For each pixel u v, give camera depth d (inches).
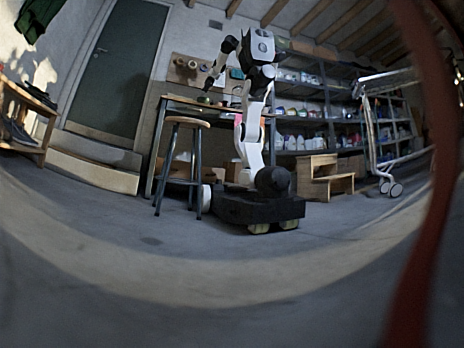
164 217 31.55
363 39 137.67
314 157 59.50
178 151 74.63
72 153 49.28
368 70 124.62
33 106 43.97
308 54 105.35
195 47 106.47
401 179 41.63
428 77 5.38
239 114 67.00
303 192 54.03
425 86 5.40
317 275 7.18
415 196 17.62
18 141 29.15
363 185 58.44
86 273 4.92
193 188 67.15
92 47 88.03
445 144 3.27
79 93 75.40
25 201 13.14
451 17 19.07
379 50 146.66
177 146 75.73
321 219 28.67
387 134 95.42
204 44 109.34
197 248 18.33
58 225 12.40
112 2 105.82
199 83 94.88
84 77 80.06
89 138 65.49
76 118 69.19
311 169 56.39
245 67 60.26
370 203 29.49
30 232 6.41
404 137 93.09
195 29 113.03
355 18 120.57
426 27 6.00
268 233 25.01
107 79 83.45
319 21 127.20
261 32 63.08
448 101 4.00
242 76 100.98
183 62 95.94
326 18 124.11
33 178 24.90
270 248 18.06
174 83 91.63
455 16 18.64
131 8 109.07
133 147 70.41
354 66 118.89
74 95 73.84
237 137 50.88
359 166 73.15
